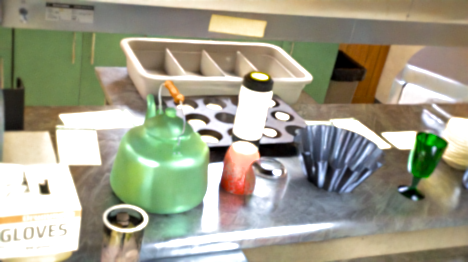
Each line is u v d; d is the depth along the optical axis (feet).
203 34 4.243
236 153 4.261
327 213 4.353
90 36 10.429
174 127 3.891
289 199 4.423
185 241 3.814
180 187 3.877
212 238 3.889
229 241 3.936
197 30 4.211
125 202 3.948
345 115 5.959
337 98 14.484
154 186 3.834
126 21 3.991
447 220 4.682
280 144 5.163
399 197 4.744
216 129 4.960
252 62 6.644
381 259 5.857
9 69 10.203
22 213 2.834
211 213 4.090
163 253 3.767
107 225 3.233
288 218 4.206
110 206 3.959
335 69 13.932
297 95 6.051
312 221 4.229
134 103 5.492
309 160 4.520
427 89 10.152
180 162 3.834
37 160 3.686
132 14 3.983
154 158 3.805
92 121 4.915
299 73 6.164
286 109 5.569
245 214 4.153
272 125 5.218
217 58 6.460
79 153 4.454
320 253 5.693
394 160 5.290
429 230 6.133
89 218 3.813
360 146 4.870
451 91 9.956
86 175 4.224
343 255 5.830
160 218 3.940
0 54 10.033
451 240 6.347
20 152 3.730
